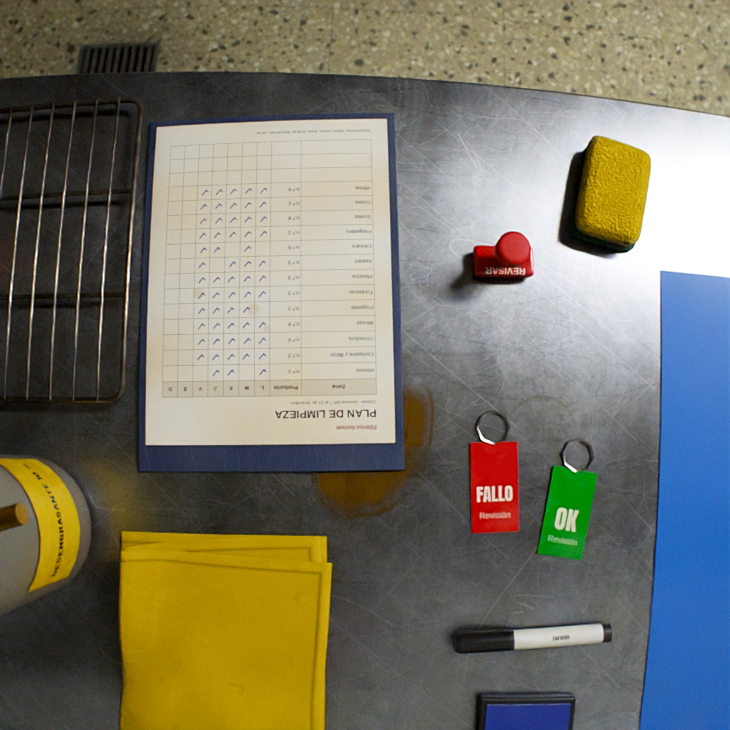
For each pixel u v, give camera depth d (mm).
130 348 624
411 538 607
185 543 598
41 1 1611
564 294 632
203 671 575
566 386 622
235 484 612
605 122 651
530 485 613
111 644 595
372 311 624
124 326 609
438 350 625
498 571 604
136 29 1599
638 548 607
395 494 612
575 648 597
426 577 604
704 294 631
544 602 601
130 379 621
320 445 612
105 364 623
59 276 631
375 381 617
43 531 495
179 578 592
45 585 516
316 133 642
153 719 555
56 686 590
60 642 595
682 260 636
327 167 639
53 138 647
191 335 621
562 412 620
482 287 632
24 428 616
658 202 642
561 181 644
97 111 650
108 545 605
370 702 591
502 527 607
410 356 625
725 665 593
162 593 589
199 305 624
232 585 592
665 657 594
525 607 601
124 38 1596
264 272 627
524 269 617
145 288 626
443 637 598
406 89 653
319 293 626
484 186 642
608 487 613
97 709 588
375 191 636
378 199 635
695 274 633
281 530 608
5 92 653
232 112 650
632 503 611
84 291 630
